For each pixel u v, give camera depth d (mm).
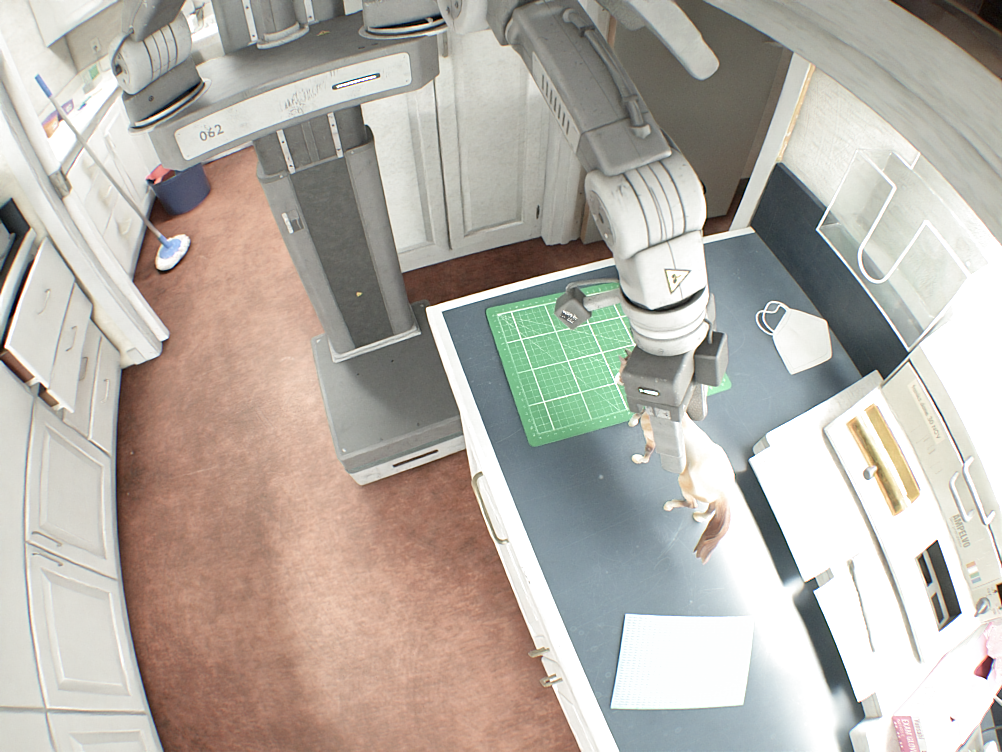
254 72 506
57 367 1008
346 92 544
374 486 1434
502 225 1868
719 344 364
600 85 279
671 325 338
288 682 1083
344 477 1446
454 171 1558
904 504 439
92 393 1289
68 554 864
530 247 1972
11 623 497
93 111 1346
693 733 395
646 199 280
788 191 693
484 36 1168
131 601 1139
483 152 1532
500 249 1964
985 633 304
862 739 323
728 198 2023
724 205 2058
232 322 1771
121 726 689
